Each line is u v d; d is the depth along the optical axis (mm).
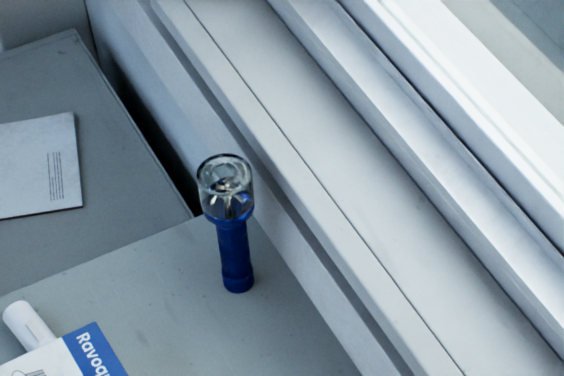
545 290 838
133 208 1302
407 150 927
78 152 1361
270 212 1019
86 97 1420
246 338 1029
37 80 1443
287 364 1010
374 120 965
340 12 1032
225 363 1014
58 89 1431
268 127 984
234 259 1022
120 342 1033
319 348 1019
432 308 857
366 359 932
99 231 1283
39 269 1253
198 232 1109
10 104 1419
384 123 948
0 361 1027
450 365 825
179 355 1021
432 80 929
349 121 983
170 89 1181
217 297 1059
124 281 1076
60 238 1280
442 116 939
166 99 1338
